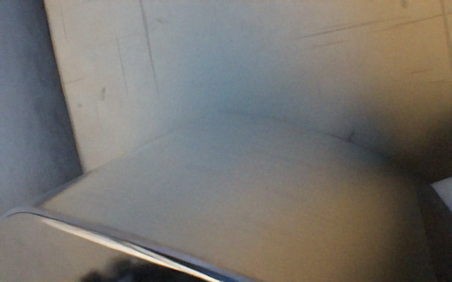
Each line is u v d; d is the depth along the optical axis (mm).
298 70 147
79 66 167
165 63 158
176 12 153
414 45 136
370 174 120
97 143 171
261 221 77
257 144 119
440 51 134
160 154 100
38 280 69
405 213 102
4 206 154
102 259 65
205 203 79
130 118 165
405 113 141
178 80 158
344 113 146
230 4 148
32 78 176
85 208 70
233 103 154
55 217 66
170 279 62
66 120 193
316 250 73
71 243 66
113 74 164
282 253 69
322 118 148
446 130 138
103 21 161
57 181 182
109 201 73
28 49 176
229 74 153
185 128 125
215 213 76
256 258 66
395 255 80
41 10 186
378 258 77
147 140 165
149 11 156
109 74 164
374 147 145
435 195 64
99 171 86
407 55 137
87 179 81
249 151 112
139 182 83
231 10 148
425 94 138
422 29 135
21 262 69
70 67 168
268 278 62
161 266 62
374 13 137
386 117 142
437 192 64
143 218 70
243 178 94
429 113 139
